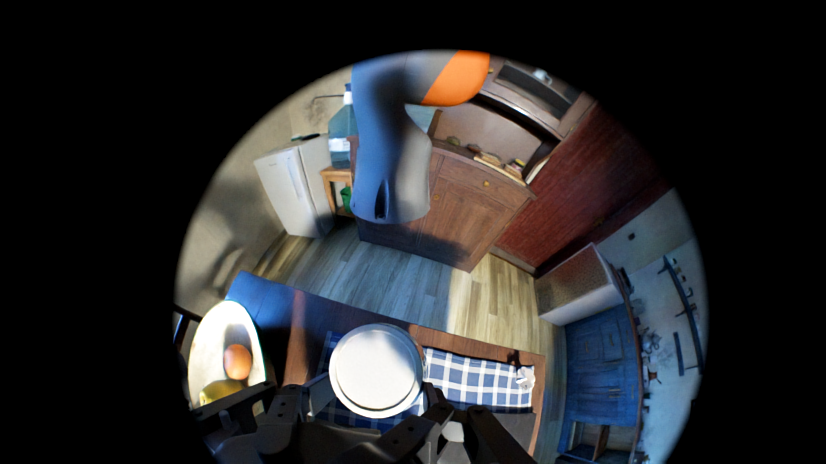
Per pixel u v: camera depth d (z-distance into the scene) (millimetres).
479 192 632
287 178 392
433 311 1102
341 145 414
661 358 456
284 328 182
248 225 440
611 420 627
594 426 950
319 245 981
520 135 424
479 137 511
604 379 876
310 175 485
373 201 262
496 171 488
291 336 184
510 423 237
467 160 467
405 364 95
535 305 1488
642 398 454
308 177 482
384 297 1025
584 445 909
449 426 65
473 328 1155
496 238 902
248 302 158
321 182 613
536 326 1391
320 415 161
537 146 450
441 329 1076
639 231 509
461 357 264
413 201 295
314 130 337
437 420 59
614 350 844
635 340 649
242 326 129
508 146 520
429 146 195
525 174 614
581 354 1237
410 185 255
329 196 739
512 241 1454
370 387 83
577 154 418
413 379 93
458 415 71
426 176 267
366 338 93
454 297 1194
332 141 371
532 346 1290
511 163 626
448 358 257
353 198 270
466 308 1194
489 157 457
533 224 1175
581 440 1007
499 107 278
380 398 83
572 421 1059
